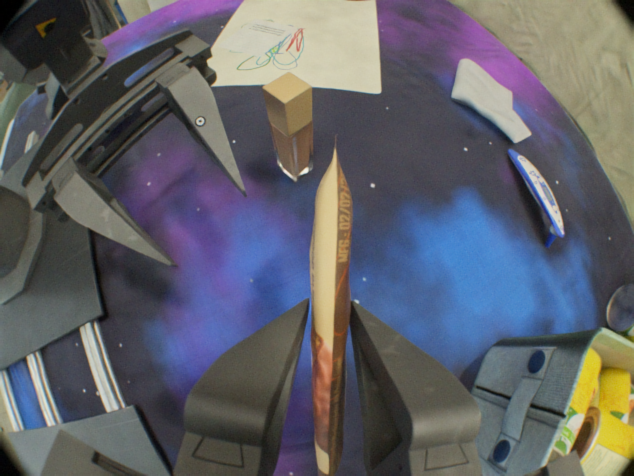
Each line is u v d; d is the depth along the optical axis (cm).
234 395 5.6
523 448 12.5
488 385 21.6
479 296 27.1
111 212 11.0
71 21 6.7
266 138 32.1
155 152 31.6
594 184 32.8
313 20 40.5
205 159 31.2
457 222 29.5
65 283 23.5
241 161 31.1
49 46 6.7
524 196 31.0
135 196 29.7
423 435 5.0
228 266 27.5
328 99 34.2
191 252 27.8
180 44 13.4
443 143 32.7
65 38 7.4
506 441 14.3
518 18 35.2
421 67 37.3
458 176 31.3
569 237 29.5
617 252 29.1
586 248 29.1
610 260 28.6
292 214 29.3
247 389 5.9
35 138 32.6
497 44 42.5
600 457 8.6
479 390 22.6
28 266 22.9
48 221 25.7
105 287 26.3
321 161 31.3
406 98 34.9
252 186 30.2
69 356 23.3
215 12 42.6
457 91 33.6
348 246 9.7
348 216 9.5
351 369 24.9
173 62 13.0
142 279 26.8
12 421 16.5
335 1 43.6
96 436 18.5
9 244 20.8
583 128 36.4
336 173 9.0
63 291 23.2
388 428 8.1
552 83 37.6
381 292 27.1
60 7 5.2
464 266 28.0
